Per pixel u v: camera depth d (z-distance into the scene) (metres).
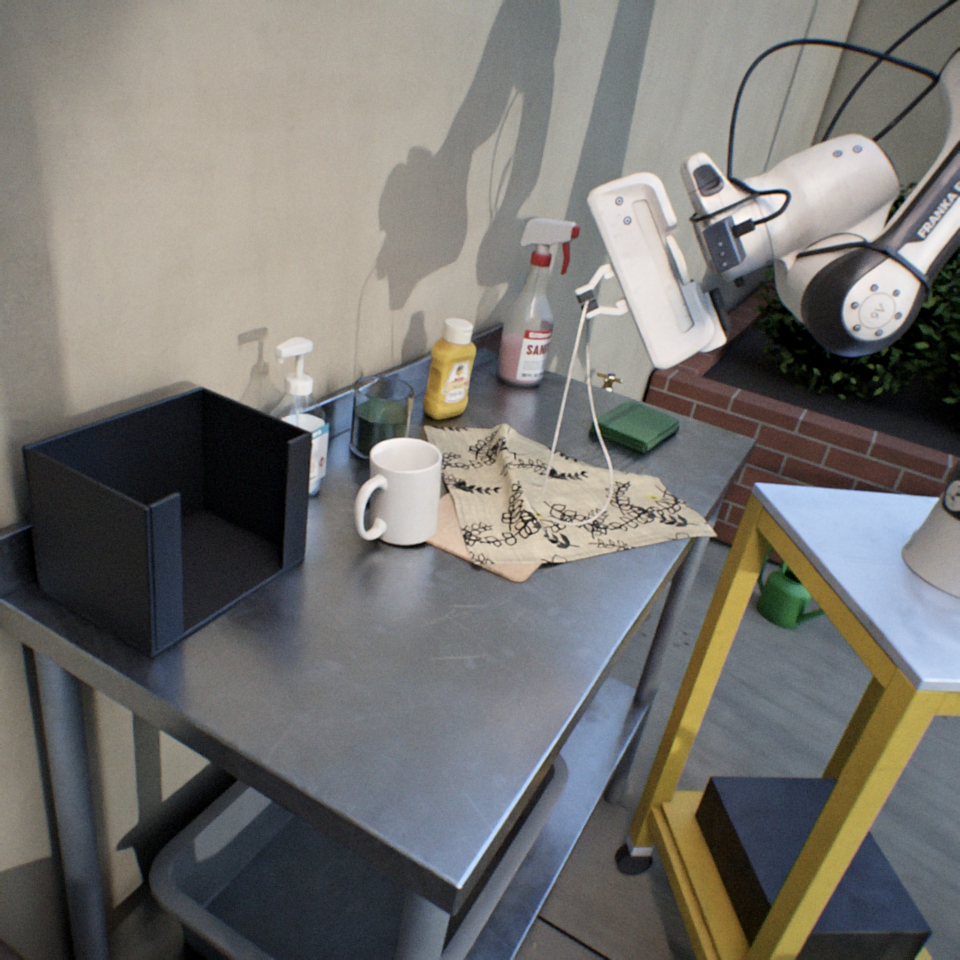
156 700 0.662
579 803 1.364
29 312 0.677
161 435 0.807
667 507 1.085
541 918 1.492
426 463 0.930
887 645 0.901
